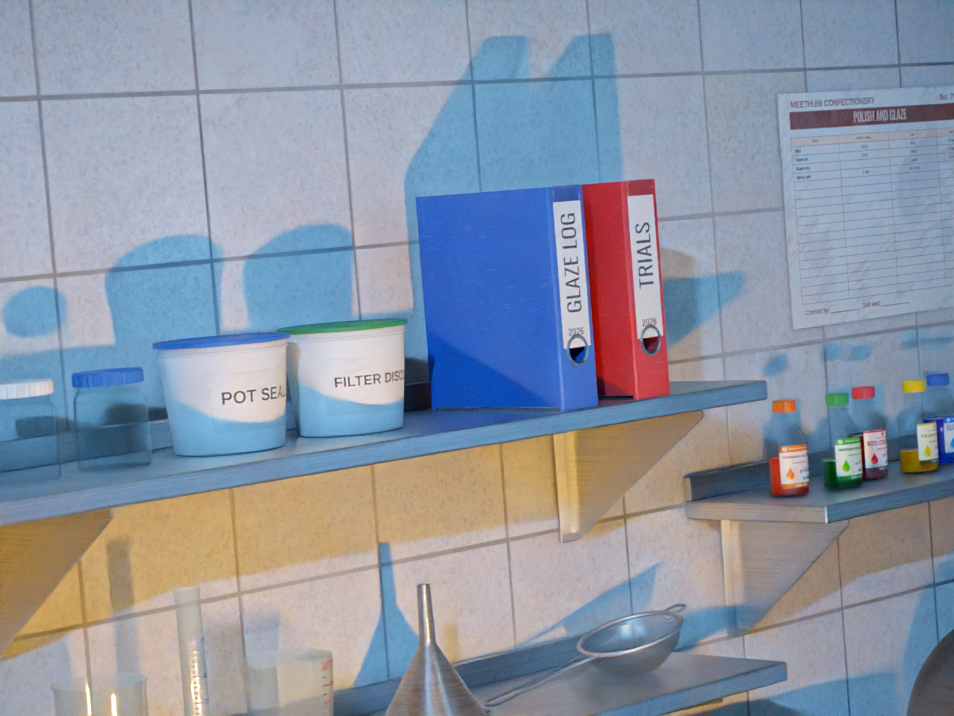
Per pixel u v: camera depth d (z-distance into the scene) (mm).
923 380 3537
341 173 3048
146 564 2858
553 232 2924
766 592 3456
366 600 3068
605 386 3045
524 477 3241
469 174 3183
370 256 3076
